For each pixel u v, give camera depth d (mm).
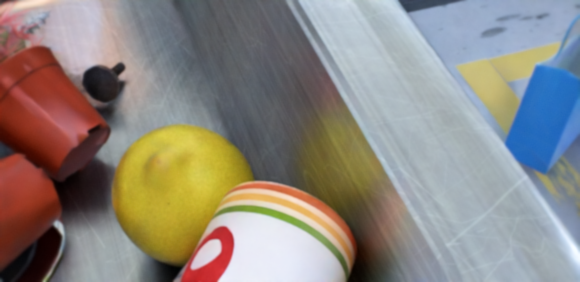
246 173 307
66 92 354
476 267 201
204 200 287
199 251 240
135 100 413
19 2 462
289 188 244
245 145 371
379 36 263
